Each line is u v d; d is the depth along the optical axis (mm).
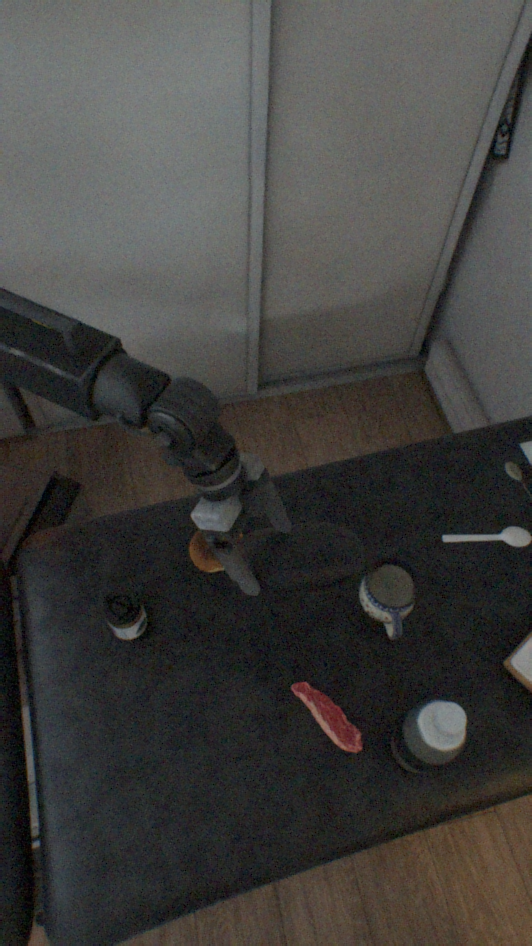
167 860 974
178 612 1163
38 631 1148
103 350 729
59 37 1294
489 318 2004
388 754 1054
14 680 1128
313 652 1133
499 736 1077
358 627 1158
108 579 1191
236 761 1041
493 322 1985
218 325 2023
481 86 1620
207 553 1190
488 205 1902
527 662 1115
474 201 1972
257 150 1557
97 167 1515
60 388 742
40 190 1531
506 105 1708
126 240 1694
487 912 1578
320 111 1570
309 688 1093
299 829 1001
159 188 1593
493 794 1050
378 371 2417
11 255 1656
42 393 775
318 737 1062
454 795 1039
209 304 1942
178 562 1213
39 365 723
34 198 1544
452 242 2003
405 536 1256
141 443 2224
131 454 2199
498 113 1678
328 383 2383
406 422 2304
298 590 881
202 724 1067
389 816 1020
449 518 1279
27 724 1271
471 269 2057
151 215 1650
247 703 1087
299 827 1002
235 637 1143
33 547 1229
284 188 1720
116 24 1296
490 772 1053
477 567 1226
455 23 1488
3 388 2014
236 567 820
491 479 1328
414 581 1111
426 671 1124
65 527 1263
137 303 1876
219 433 757
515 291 1844
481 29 1513
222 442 756
